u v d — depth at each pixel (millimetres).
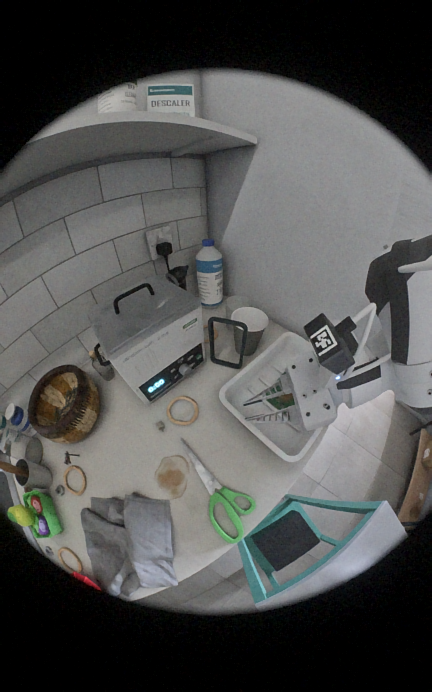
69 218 235
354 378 164
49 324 320
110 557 114
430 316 69
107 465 268
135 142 172
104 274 379
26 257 203
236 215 427
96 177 217
